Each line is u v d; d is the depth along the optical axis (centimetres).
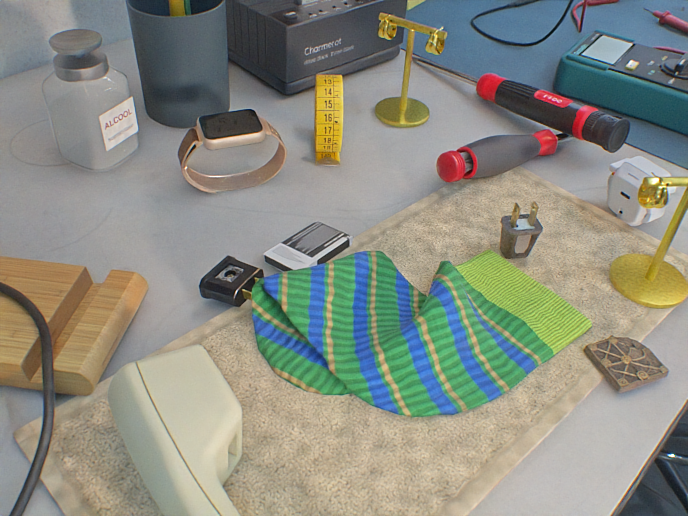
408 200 51.8
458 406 36.4
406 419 36.2
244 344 39.6
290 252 45.2
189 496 27.8
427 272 45.1
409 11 79.6
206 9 58.0
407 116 60.6
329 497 32.6
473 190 52.4
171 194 50.9
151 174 52.7
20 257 44.9
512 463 34.5
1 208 48.7
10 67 63.6
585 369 39.4
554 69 69.7
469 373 38.0
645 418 37.5
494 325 41.0
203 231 47.8
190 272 44.6
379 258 43.7
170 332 40.6
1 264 41.3
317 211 50.2
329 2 62.4
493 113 62.6
